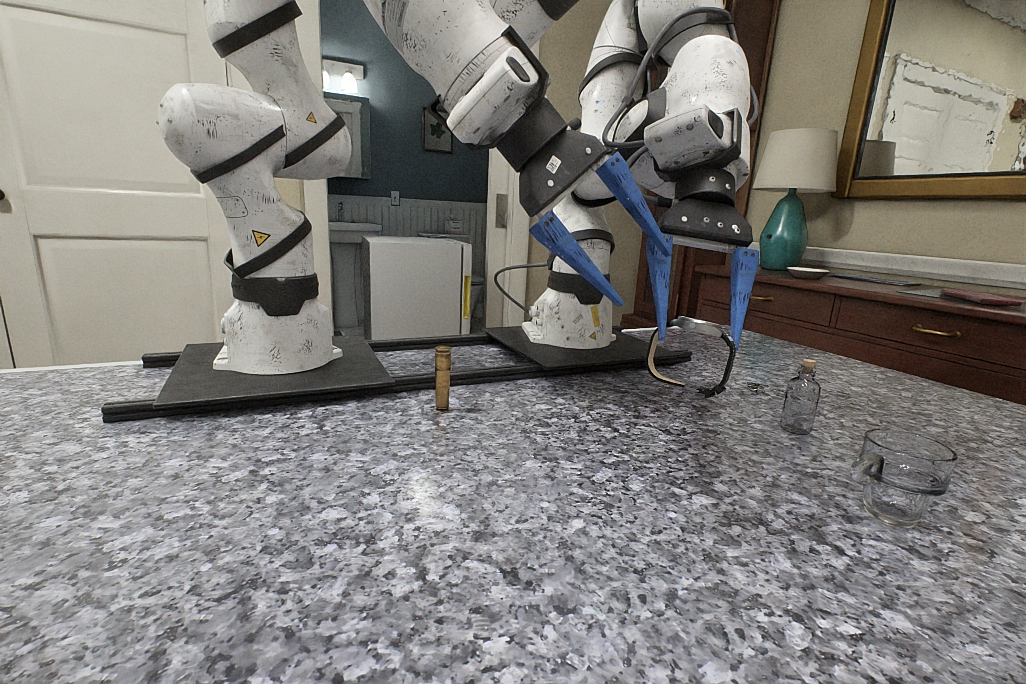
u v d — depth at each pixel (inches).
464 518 18.09
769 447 25.16
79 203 67.18
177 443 22.50
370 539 16.69
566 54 92.43
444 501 19.08
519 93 15.28
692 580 15.55
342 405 27.69
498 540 16.98
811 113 79.36
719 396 32.21
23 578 14.27
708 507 19.58
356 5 154.50
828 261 78.18
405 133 170.23
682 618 14.04
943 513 20.00
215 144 24.56
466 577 15.19
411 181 175.08
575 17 91.42
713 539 17.62
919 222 67.57
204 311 77.01
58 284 68.41
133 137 68.06
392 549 16.26
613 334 41.52
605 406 29.51
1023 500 21.31
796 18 80.39
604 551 16.69
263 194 26.61
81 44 63.52
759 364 40.10
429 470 21.29
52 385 28.43
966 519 19.66
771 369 38.87
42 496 18.12
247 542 16.24
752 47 82.35
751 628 13.81
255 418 25.48
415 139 172.17
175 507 17.88
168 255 73.14
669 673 12.31
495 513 18.49
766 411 30.02
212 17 25.23
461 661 12.35
